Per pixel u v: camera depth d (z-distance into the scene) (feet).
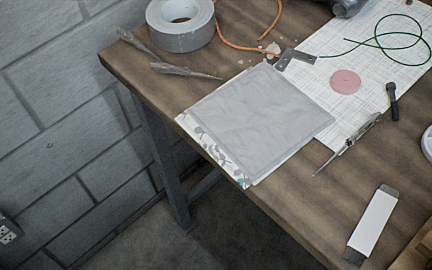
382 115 2.157
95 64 3.090
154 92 2.364
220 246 4.770
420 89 2.239
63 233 4.106
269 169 2.005
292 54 2.431
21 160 3.140
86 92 3.194
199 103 2.279
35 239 3.845
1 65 2.561
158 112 2.350
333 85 2.243
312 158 2.036
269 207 1.914
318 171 1.953
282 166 2.022
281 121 2.164
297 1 2.745
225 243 4.786
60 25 2.686
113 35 3.047
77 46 2.878
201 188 4.599
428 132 2.025
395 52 2.400
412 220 1.816
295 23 2.620
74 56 2.910
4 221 3.178
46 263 4.210
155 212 5.078
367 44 2.441
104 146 3.741
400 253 1.712
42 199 3.583
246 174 1.997
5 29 2.442
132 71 2.475
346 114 2.167
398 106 2.183
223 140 2.123
